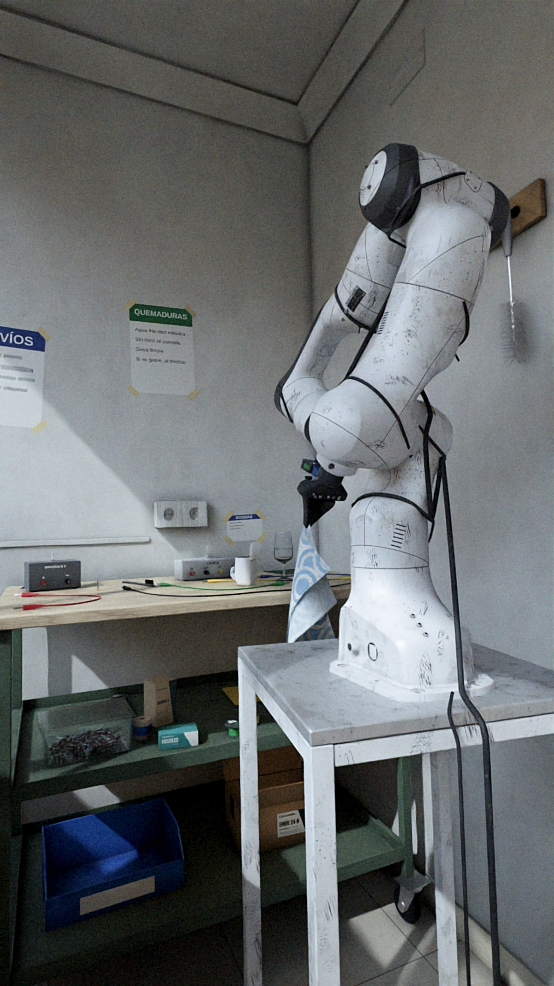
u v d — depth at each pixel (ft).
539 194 3.505
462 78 4.234
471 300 2.232
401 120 4.961
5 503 5.111
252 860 2.763
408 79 4.845
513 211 3.661
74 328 5.466
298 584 3.684
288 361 6.434
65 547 5.301
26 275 5.313
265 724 4.456
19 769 3.732
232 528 6.012
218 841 4.694
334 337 3.220
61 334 5.411
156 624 5.611
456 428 4.289
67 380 5.407
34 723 4.600
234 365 6.149
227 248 6.206
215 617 5.872
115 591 4.430
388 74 5.128
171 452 5.790
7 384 5.179
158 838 4.674
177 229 5.976
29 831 4.873
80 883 4.170
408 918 4.349
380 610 2.239
